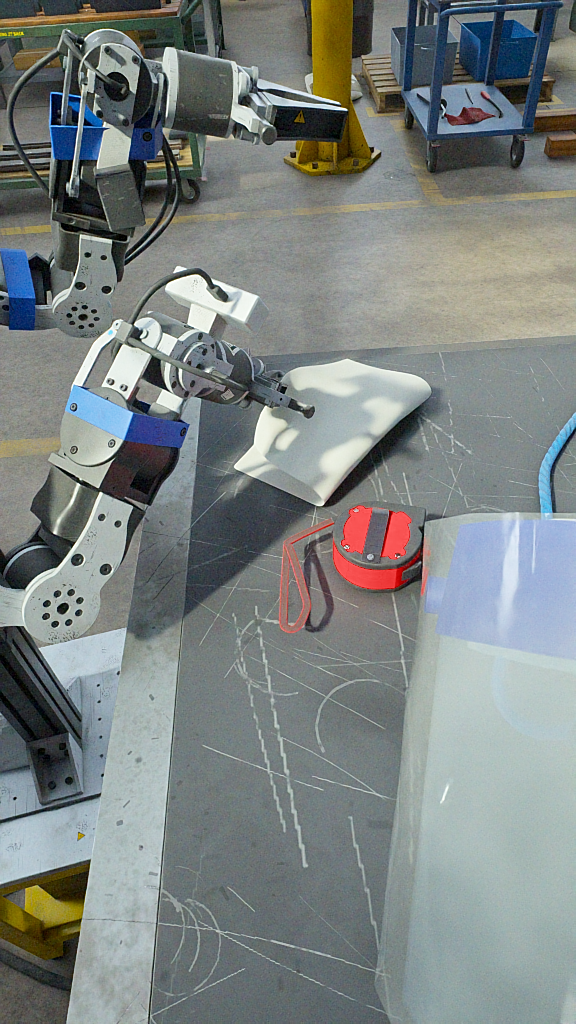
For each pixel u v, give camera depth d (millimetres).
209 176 3841
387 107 4525
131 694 528
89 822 909
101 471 482
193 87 510
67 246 593
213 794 470
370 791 466
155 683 533
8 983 1175
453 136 3554
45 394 2414
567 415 742
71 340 2664
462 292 2779
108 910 423
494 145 3968
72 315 655
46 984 1172
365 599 581
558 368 804
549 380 788
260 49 5936
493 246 3057
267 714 510
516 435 722
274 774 478
